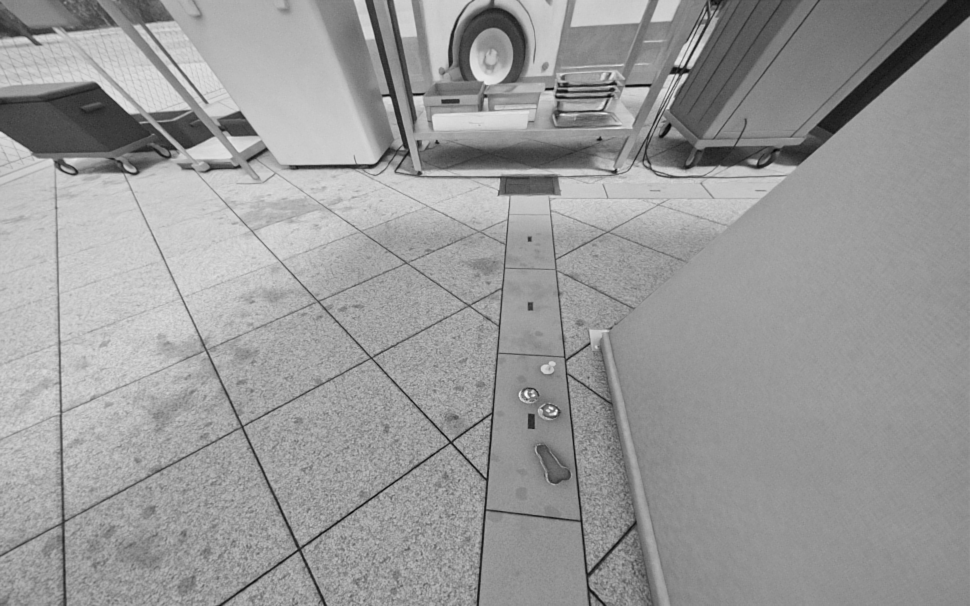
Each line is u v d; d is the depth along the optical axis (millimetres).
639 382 549
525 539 515
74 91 1461
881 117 227
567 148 1689
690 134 1345
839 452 230
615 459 592
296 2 1009
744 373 323
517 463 596
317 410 696
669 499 431
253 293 990
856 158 241
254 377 767
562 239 1100
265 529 545
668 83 2536
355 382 741
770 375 293
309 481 595
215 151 1758
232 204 1439
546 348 779
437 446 627
